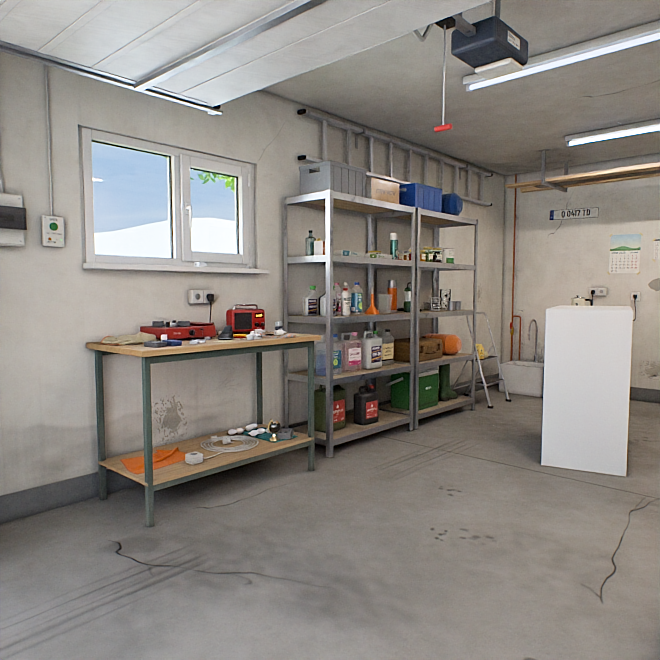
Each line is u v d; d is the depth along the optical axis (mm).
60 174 2790
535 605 1979
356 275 4561
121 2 1815
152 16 1908
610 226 5750
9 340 2656
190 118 3328
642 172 4964
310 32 2025
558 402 3504
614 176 5138
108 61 2273
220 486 3182
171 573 2202
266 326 3862
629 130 4502
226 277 3586
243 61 2282
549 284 6213
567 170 5758
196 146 3369
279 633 1817
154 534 2555
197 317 3437
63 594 2050
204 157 3444
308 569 2234
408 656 1703
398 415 4472
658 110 4140
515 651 1727
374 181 4087
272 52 2191
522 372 5965
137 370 3157
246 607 1966
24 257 2686
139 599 2017
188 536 2534
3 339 2636
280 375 3985
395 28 1994
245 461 3052
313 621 1883
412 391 4428
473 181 5936
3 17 1907
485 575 2188
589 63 3285
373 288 4650
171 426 3339
